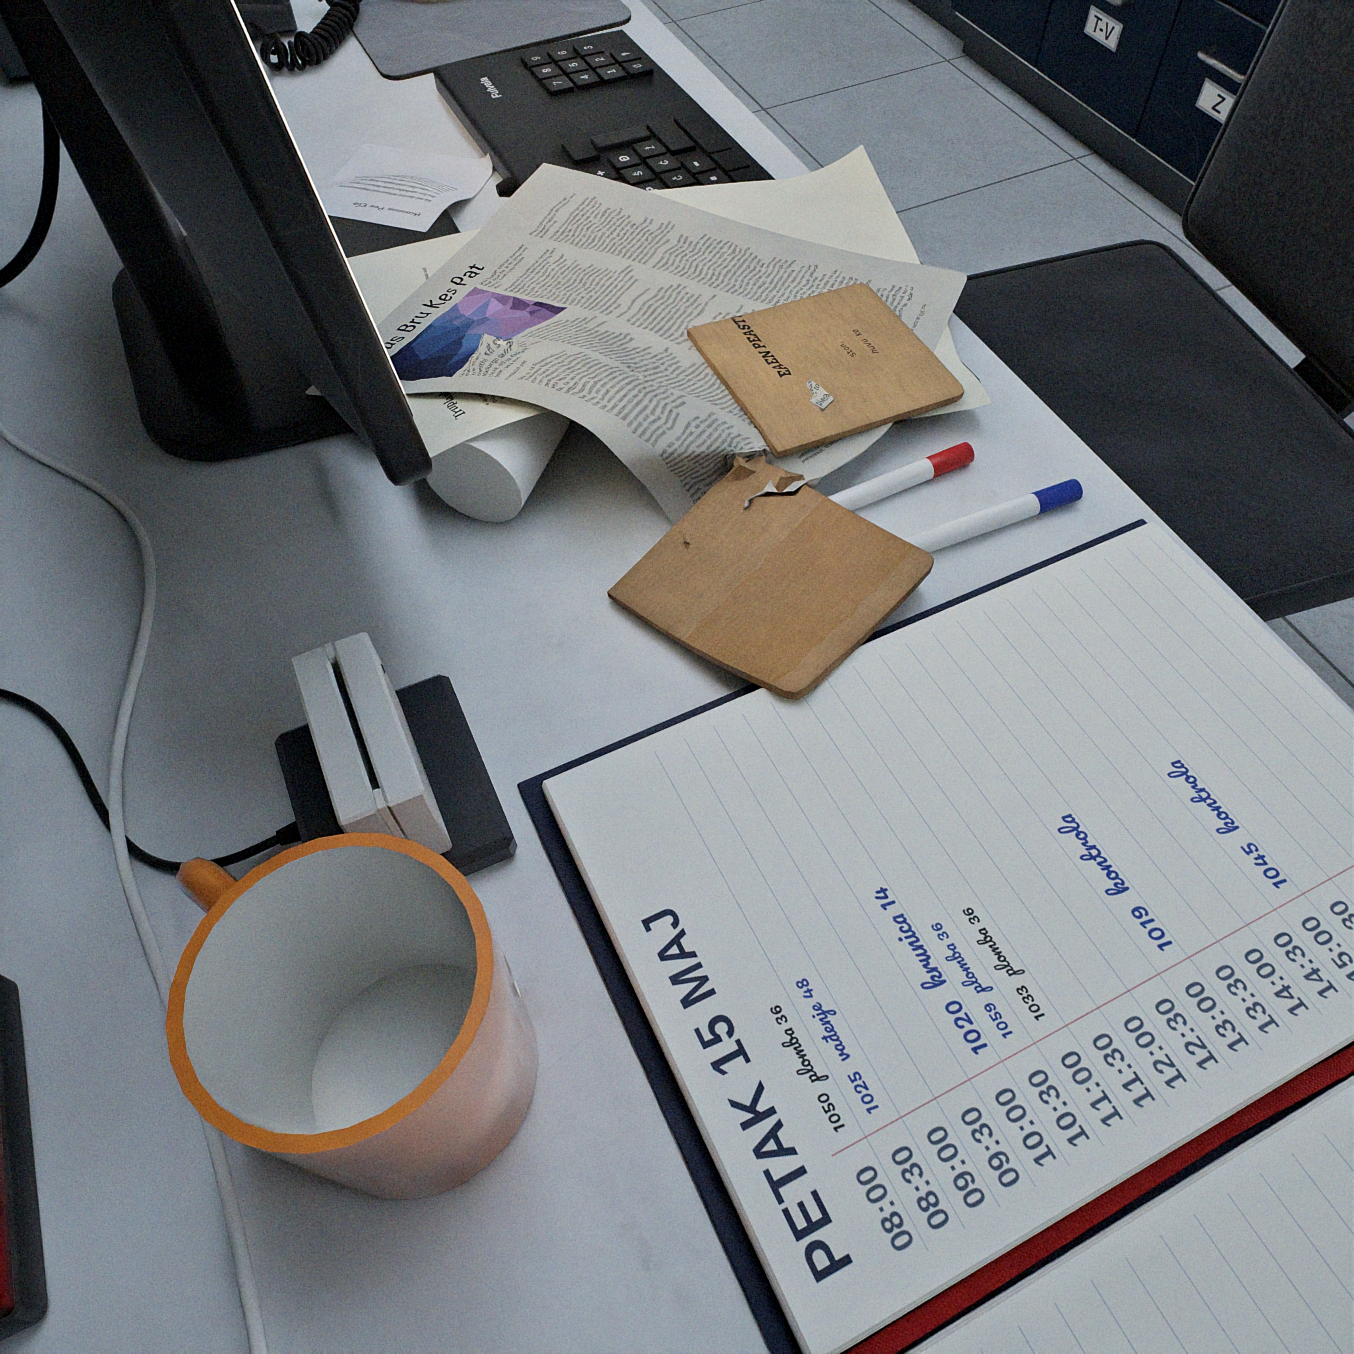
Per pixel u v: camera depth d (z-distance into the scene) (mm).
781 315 510
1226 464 852
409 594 443
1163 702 385
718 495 451
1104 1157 298
